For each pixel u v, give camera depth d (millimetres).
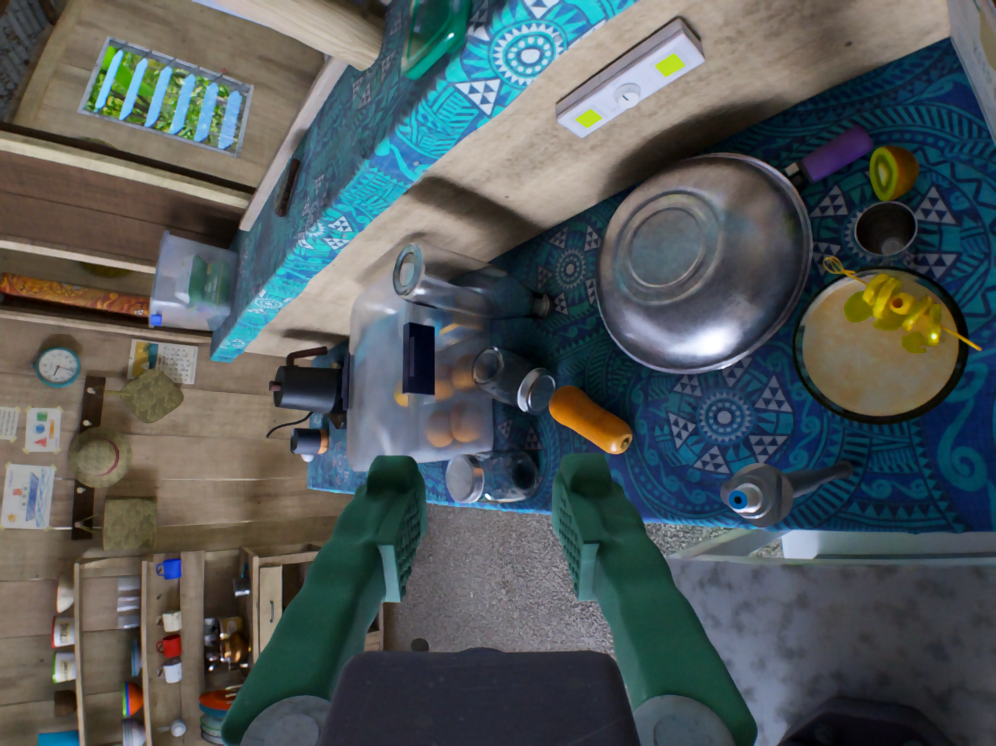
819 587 501
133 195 1084
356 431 1289
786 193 444
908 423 370
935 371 262
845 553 899
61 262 2087
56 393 1997
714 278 448
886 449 381
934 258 362
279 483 2661
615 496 139
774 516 219
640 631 90
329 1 482
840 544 910
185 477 2335
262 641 2066
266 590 2132
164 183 1014
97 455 1969
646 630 90
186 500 2317
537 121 515
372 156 504
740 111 490
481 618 2020
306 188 710
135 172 958
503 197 675
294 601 98
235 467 2516
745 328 452
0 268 1888
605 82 430
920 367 269
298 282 842
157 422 2293
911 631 417
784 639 520
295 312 1155
